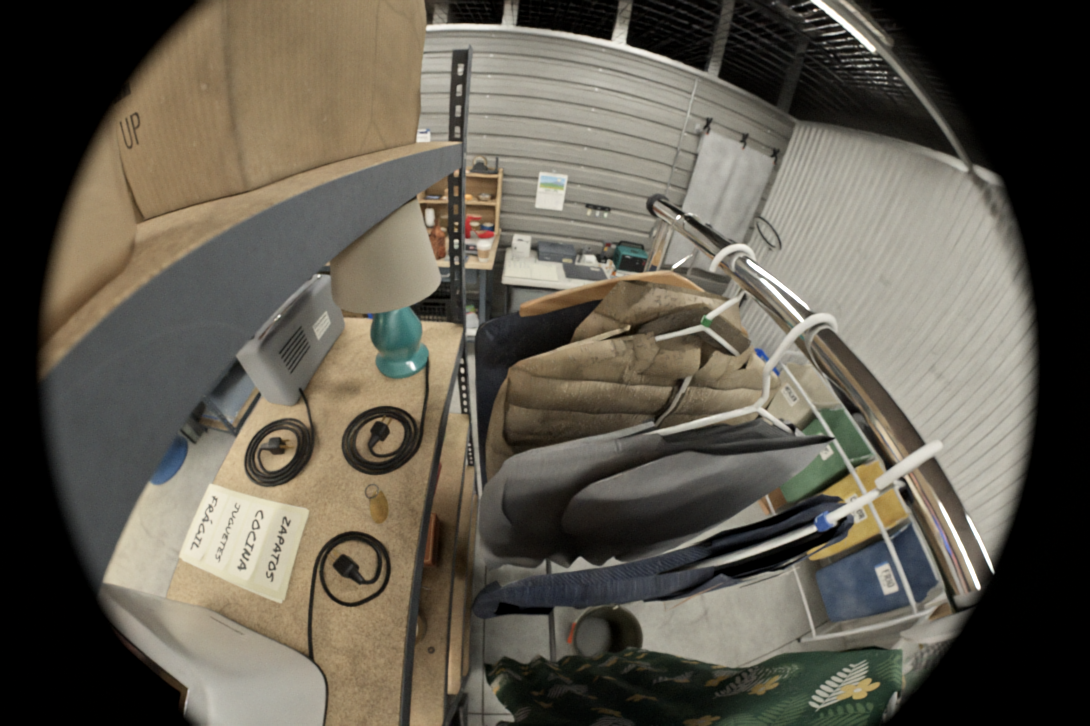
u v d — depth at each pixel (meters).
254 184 0.117
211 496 0.307
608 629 1.120
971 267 0.548
